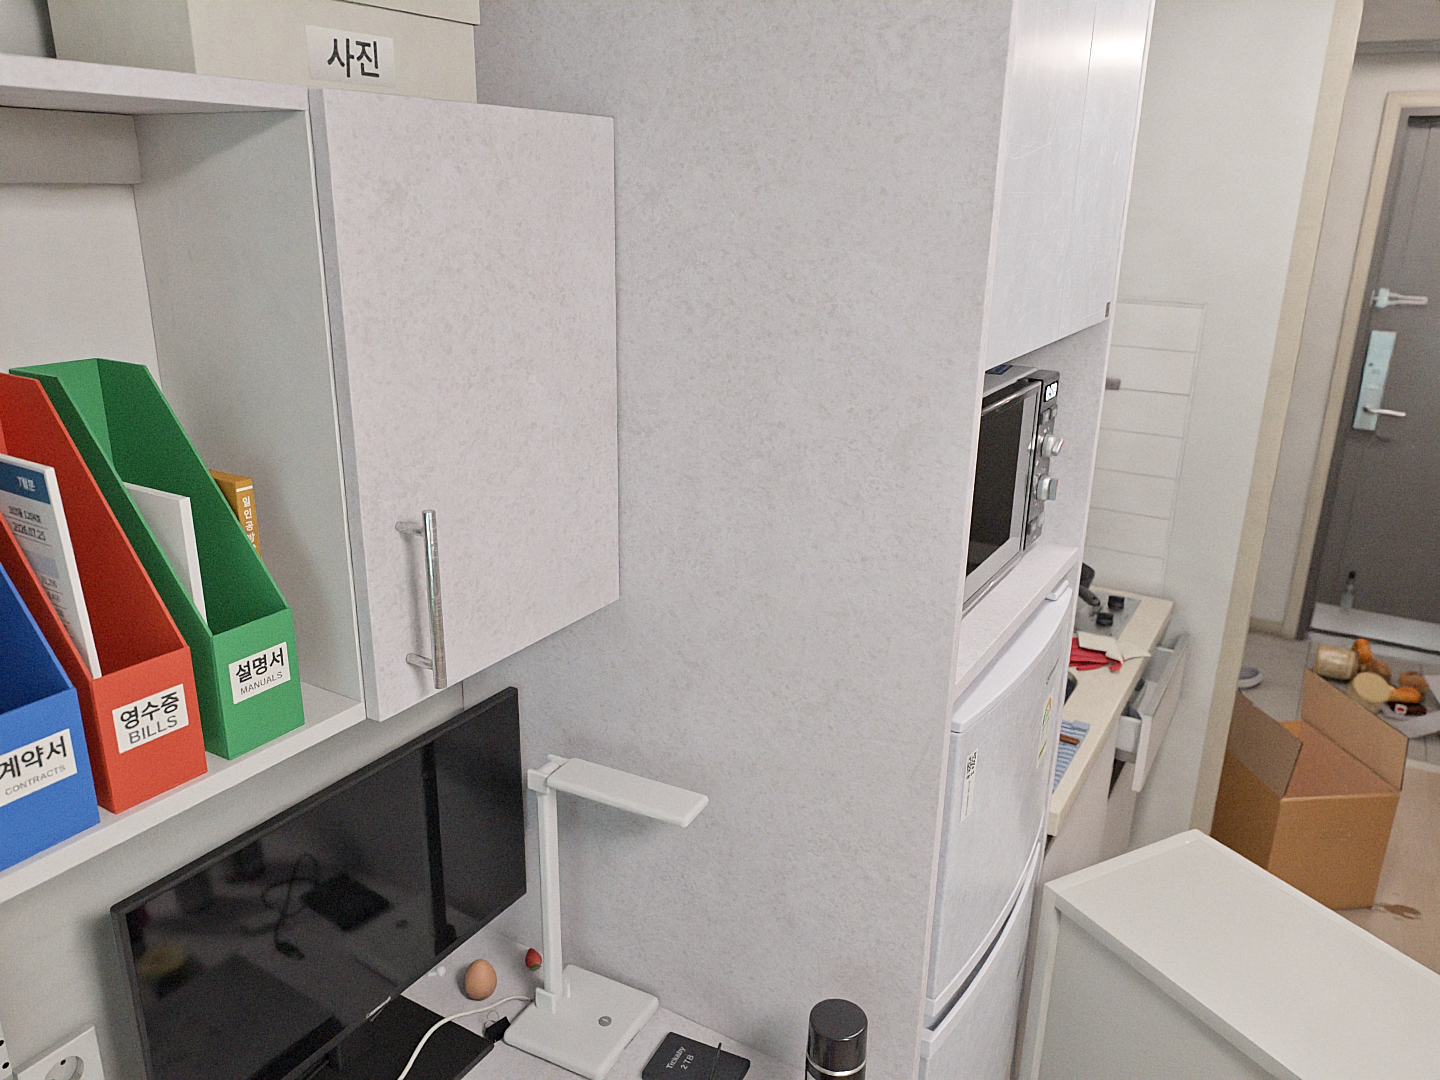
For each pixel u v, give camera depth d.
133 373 0.937
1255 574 2.538
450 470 1.010
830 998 1.296
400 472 0.956
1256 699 4.066
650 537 1.252
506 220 1.016
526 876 1.522
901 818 1.177
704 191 1.100
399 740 1.400
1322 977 1.509
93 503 0.853
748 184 1.074
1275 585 4.607
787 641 1.193
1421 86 3.916
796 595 1.171
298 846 1.131
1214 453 2.516
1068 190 1.176
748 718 1.248
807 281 1.069
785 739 1.229
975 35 0.930
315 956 1.179
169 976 1.022
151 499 0.869
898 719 1.147
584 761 1.313
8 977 1.009
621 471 1.248
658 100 1.100
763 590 1.191
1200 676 2.666
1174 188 2.414
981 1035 1.480
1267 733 2.819
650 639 1.292
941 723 1.122
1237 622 2.587
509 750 1.411
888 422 1.064
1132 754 2.304
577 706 1.383
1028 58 0.976
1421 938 2.769
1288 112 2.269
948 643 1.094
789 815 1.255
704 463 1.187
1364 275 4.148
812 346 1.084
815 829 1.241
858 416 1.079
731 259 1.105
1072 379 1.527
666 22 1.073
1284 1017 1.434
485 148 0.977
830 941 1.273
